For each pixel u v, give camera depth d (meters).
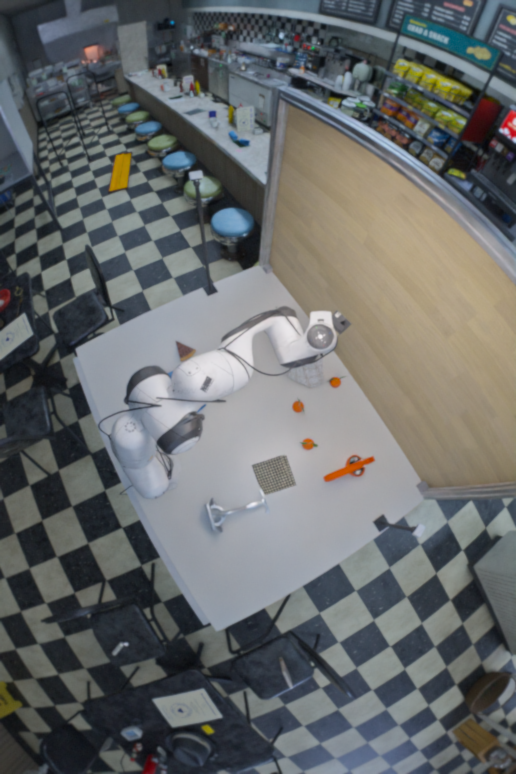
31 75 2.706
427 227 0.630
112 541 1.846
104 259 2.640
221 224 2.292
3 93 1.249
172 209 2.919
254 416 1.291
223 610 1.018
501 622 1.605
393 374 1.085
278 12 2.038
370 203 0.744
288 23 2.317
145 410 0.606
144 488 0.810
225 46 3.335
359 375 1.316
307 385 1.324
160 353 1.362
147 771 0.634
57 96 3.621
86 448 1.957
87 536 1.839
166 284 2.562
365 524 1.164
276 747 1.321
